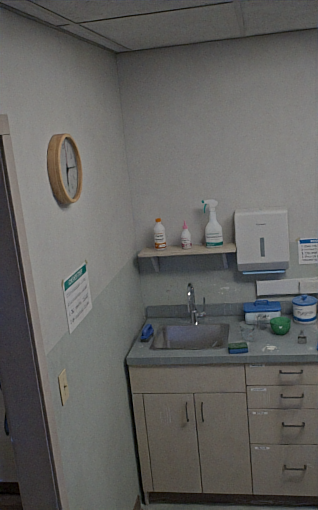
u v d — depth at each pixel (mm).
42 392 1808
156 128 3088
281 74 2909
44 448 1857
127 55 3014
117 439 2680
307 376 2702
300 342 2783
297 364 2695
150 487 3016
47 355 1890
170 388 2843
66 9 1816
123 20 2105
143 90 3047
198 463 2928
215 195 3128
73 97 2293
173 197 3171
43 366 1818
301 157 2998
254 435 2831
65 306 2077
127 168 3160
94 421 2350
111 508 2526
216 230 3054
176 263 3269
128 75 3040
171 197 3173
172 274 3290
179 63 2980
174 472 2967
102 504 2400
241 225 3014
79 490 2130
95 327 2429
